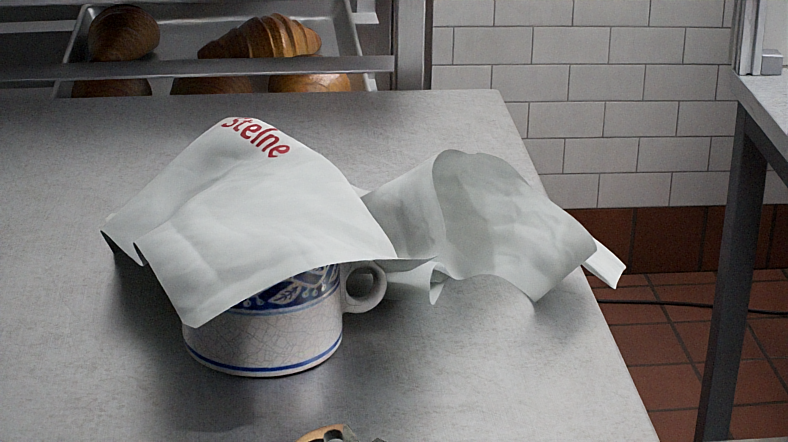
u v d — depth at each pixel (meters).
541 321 0.906
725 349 1.911
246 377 0.839
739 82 1.761
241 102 1.244
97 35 1.604
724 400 1.946
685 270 2.945
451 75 2.720
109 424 0.789
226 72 1.331
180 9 1.762
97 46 1.589
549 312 0.916
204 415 0.801
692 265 2.942
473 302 0.927
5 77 1.316
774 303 2.829
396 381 0.838
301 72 1.336
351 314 0.910
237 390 0.826
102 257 0.974
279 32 1.586
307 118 1.212
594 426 0.797
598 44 2.721
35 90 1.791
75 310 0.906
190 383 0.831
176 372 0.842
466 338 0.885
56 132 1.177
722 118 2.809
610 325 2.744
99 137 1.168
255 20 1.598
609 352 0.872
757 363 2.617
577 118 2.781
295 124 1.200
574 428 0.795
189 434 0.783
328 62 1.360
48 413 0.796
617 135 2.803
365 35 1.815
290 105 1.239
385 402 0.818
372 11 1.803
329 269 0.841
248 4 1.770
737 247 1.847
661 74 2.758
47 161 1.122
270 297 0.819
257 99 1.251
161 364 0.849
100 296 0.923
